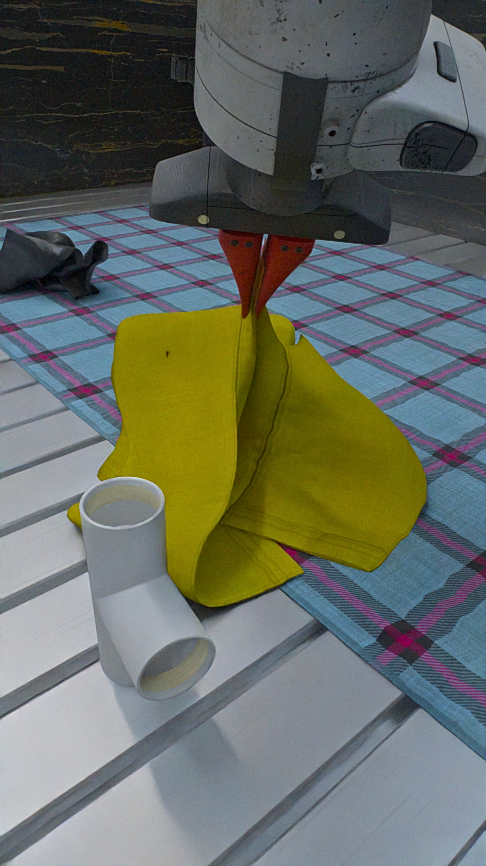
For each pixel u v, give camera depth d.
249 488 0.431
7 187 1.220
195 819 0.250
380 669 0.314
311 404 0.430
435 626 0.339
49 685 0.311
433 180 1.073
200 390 0.417
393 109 0.229
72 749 0.273
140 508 0.284
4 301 0.735
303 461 0.436
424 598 0.356
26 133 1.198
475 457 0.484
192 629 0.249
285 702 0.297
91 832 0.244
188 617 0.256
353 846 0.243
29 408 0.525
